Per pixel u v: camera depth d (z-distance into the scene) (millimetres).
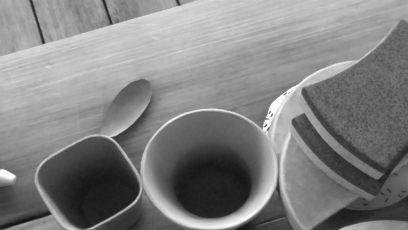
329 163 450
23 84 643
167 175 518
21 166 617
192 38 651
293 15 654
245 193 590
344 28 647
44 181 523
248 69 638
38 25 1507
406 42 447
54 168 531
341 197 468
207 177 599
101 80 641
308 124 457
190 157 547
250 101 628
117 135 618
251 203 498
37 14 1493
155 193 487
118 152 528
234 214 503
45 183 524
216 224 481
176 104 630
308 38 645
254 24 652
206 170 597
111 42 653
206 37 650
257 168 511
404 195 533
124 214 508
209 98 630
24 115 633
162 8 1484
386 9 652
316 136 454
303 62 638
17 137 626
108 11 1488
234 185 596
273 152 484
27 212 603
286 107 516
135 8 1487
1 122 632
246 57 642
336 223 589
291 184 471
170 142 508
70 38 656
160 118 626
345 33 645
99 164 570
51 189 535
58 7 1496
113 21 1479
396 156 422
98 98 635
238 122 498
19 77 645
